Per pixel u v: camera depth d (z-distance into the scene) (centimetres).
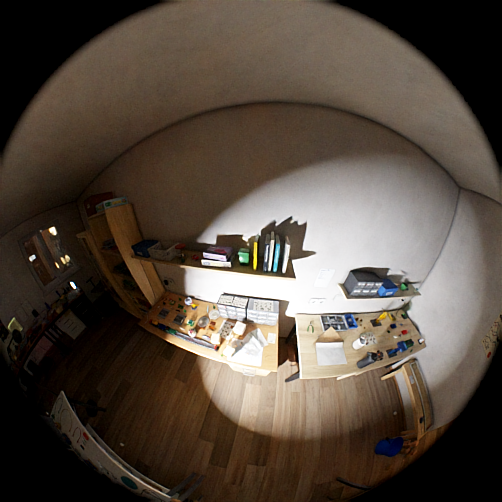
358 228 66.5
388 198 50.1
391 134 28.2
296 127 46.5
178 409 65.1
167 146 61.3
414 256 59.4
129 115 27.2
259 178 66.1
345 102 26.1
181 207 84.7
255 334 101.9
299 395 84.3
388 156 37.1
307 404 72.9
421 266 59.9
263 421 62.4
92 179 78.9
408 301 83.2
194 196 78.7
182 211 86.3
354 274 76.8
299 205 69.5
